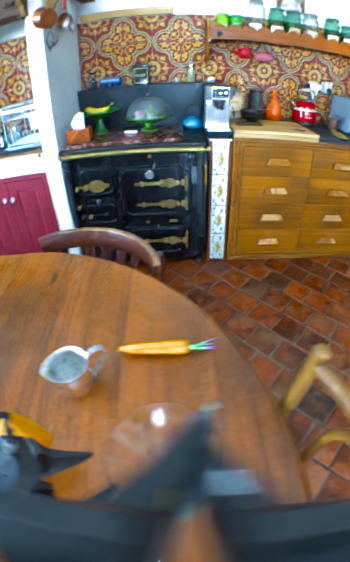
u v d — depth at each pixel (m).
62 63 1.413
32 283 0.737
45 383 0.502
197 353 0.575
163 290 0.723
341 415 1.171
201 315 0.658
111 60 1.701
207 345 0.591
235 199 1.851
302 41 1.523
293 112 1.923
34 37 1.105
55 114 1.430
